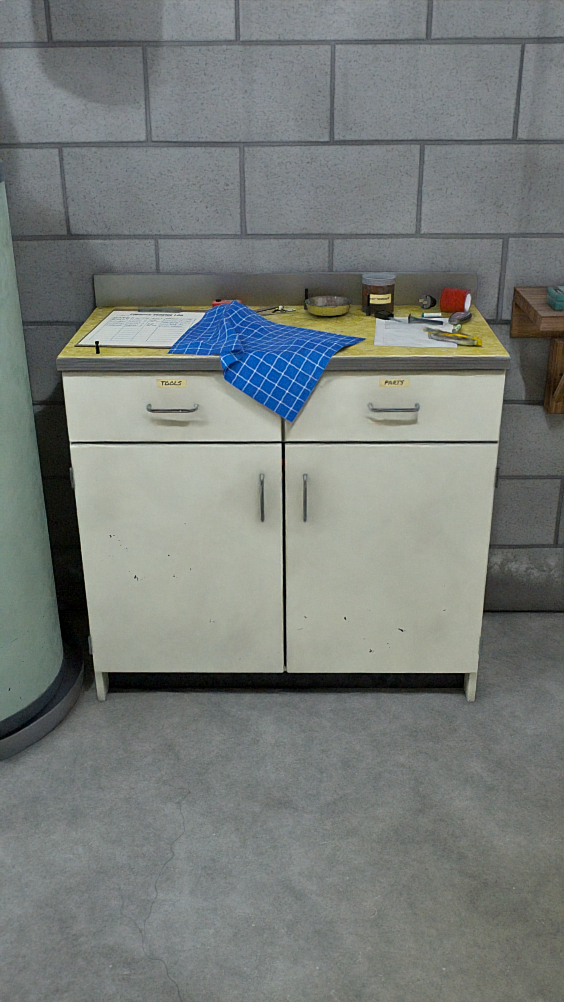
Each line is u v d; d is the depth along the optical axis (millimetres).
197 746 2141
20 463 1999
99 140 2141
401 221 2206
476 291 2252
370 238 2227
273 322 2117
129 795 2001
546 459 2450
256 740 2158
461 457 1994
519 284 2263
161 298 2269
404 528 2065
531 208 2190
